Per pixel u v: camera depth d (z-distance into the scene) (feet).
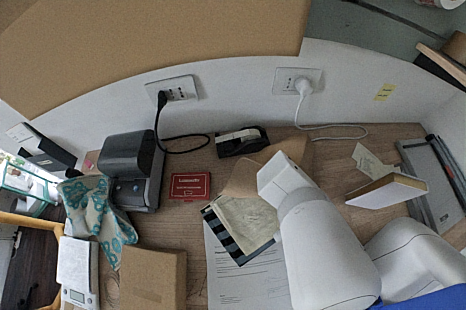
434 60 0.434
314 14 0.540
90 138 1.395
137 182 1.081
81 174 1.329
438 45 0.452
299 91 1.008
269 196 0.663
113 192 1.047
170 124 1.401
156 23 0.279
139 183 1.076
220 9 0.272
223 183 1.298
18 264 2.659
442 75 0.448
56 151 1.339
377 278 0.186
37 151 1.259
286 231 0.459
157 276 0.776
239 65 0.930
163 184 1.323
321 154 1.364
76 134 1.285
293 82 1.036
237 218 1.093
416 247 0.186
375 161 1.261
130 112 1.183
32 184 4.698
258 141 1.262
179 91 1.046
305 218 0.422
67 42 0.237
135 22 0.262
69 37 0.228
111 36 0.274
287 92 1.124
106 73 0.366
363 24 0.523
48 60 0.251
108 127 1.297
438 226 0.715
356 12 0.476
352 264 0.224
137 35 0.294
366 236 0.939
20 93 0.288
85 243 0.928
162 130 1.466
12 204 3.173
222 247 1.042
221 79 1.024
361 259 0.230
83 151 1.601
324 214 0.400
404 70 0.798
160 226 1.140
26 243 3.177
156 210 1.208
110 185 1.081
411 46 0.538
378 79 0.948
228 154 1.359
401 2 0.345
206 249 1.039
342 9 0.482
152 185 1.115
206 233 1.100
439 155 1.040
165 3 0.240
